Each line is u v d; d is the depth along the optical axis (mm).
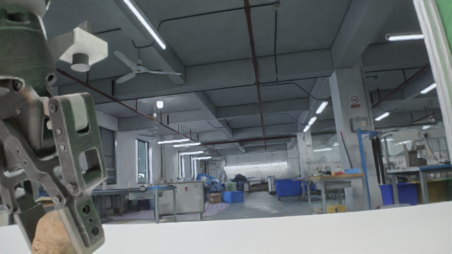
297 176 13962
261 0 4063
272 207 7829
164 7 4057
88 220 174
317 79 7501
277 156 21371
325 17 4600
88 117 162
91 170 167
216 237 484
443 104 656
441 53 653
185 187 6268
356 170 3651
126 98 6551
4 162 177
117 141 9991
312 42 5472
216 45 5341
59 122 147
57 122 147
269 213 6490
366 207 3504
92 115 165
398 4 4243
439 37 668
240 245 409
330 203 7653
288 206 7777
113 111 9271
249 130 13616
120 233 586
